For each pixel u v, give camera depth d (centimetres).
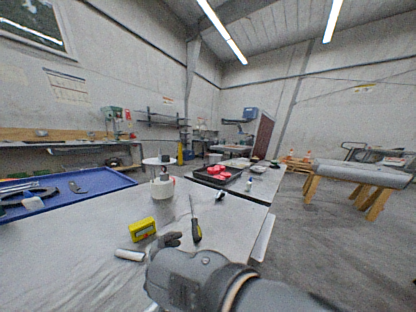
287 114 399.1
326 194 216.2
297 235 121.1
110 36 211.5
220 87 491.5
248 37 331.3
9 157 170.2
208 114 484.1
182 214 42.3
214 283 9.9
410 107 272.7
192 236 32.2
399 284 83.7
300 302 6.8
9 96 157.2
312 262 95.4
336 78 319.7
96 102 222.3
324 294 76.0
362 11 247.8
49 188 55.6
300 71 352.7
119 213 41.1
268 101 418.1
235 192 62.0
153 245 17.7
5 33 139.9
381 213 167.2
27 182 63.8
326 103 343.0
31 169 188.0
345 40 294.6
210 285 10.1
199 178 76.8
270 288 8.5
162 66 293.6
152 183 48.5
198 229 33.6
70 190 58.0
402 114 281.0
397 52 262.2
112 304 19.8
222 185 68.2
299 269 89.7
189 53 326.2
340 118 336.7
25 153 179.4
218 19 249.5
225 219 41.0
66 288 21.4
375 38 271.8
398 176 130.0
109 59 219.1
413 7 236.7
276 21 281.1
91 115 222.3
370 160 286.0
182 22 295.0
